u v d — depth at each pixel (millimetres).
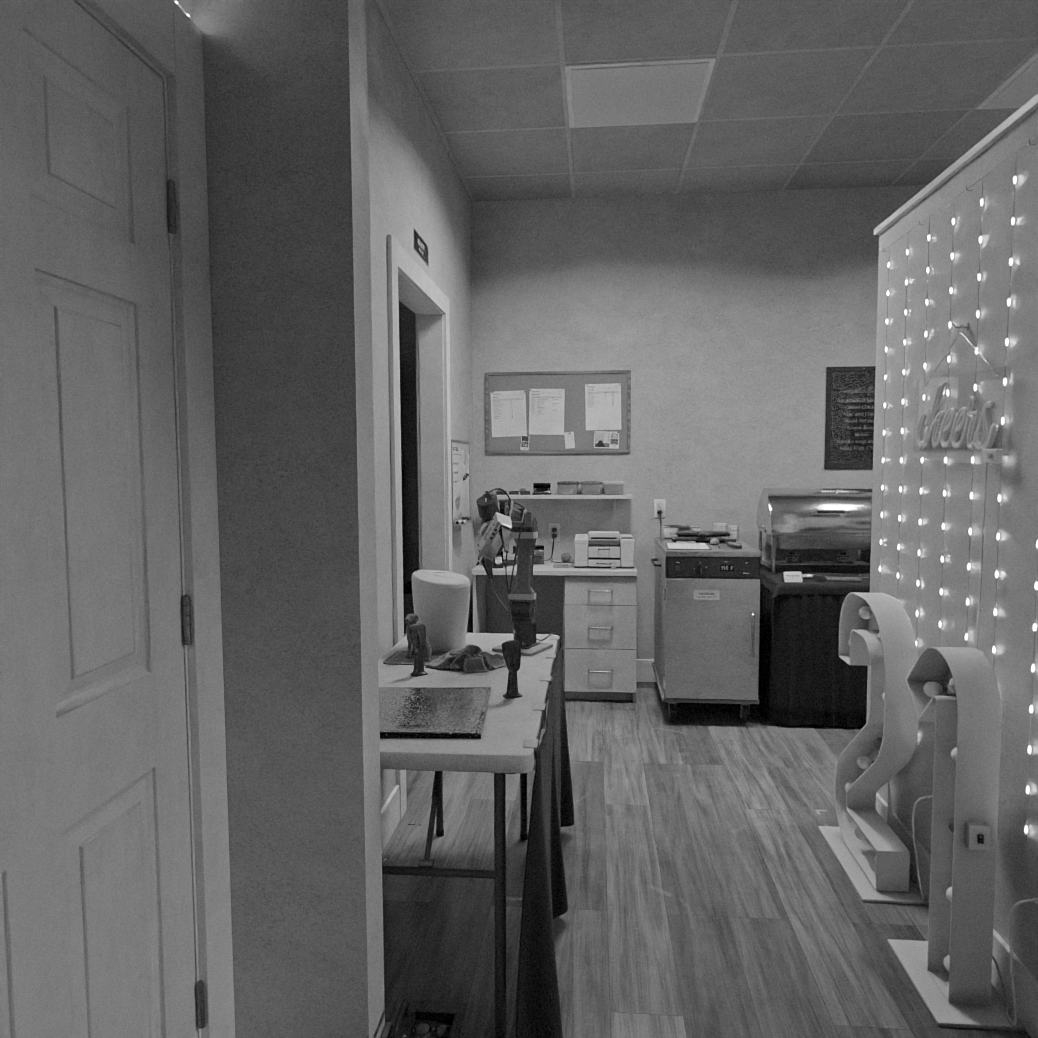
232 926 1636
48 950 1115
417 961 2198
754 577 4027
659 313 4810
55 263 1127
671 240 4772
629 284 4814
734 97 3490
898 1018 1963
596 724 4171
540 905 1760
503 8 2795
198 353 1493
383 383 2867
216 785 1567
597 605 4497
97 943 1227
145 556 1359
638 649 4970
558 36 2981
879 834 2618
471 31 2943
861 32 2965
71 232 1161
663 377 4835
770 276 4733
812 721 4091
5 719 1033
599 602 4493
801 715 4090
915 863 2578
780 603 4075
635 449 4882
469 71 3244
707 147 4045
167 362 1423
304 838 1607
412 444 5011
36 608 1090
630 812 3123
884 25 2918
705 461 4847
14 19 1047
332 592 1563
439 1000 2038
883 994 2051
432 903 2487
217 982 1572
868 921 2376
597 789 3344
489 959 2205
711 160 4220
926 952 2206
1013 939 2001
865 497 4346
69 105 1159
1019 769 1974
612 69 3209
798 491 4430
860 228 4665
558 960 2199
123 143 1302
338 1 1480
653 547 4915
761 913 2422
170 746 1435
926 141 3984
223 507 1572
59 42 1135
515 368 4916
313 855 1607
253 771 1607
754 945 2262
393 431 2958
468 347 4789
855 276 4687
